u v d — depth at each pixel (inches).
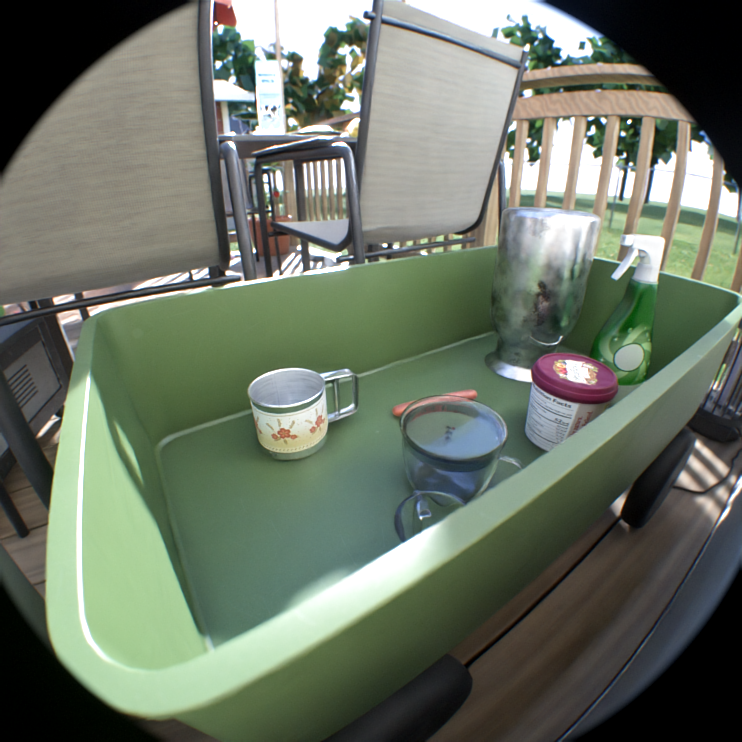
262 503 16.94
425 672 11.28
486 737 14.22
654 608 18.86
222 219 25.34
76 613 4.56
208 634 11.58
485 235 63.59
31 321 31.50
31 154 17.27
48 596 4.71
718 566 11.94
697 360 11.47
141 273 25.73
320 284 23.35
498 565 9.10
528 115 50.45
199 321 20.07
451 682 11.24
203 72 19.15
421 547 5.74
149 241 24.16
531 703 15.40
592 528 24.58
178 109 20.07
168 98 19.41
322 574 13.76
